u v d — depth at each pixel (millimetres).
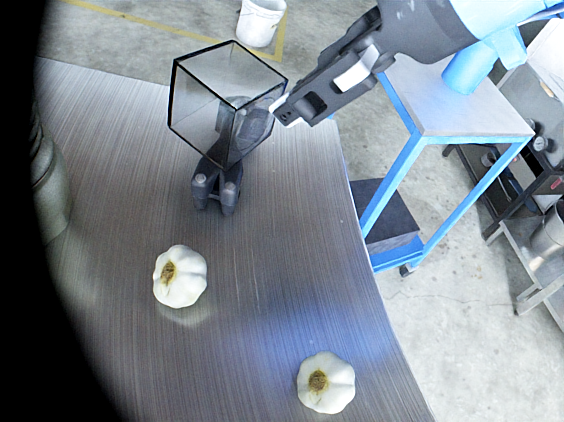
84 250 84
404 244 1039
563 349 1416
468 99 775
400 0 166
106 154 130
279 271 217
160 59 813
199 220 182
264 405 131
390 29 172
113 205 120
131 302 99
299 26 1800
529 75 1728
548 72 1936
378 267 921
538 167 1926
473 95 815
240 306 169
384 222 948
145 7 829
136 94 179
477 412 892
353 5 2650
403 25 172
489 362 1106
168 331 111
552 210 1580
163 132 191
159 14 893
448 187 1819
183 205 176
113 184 126
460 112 693
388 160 1613
